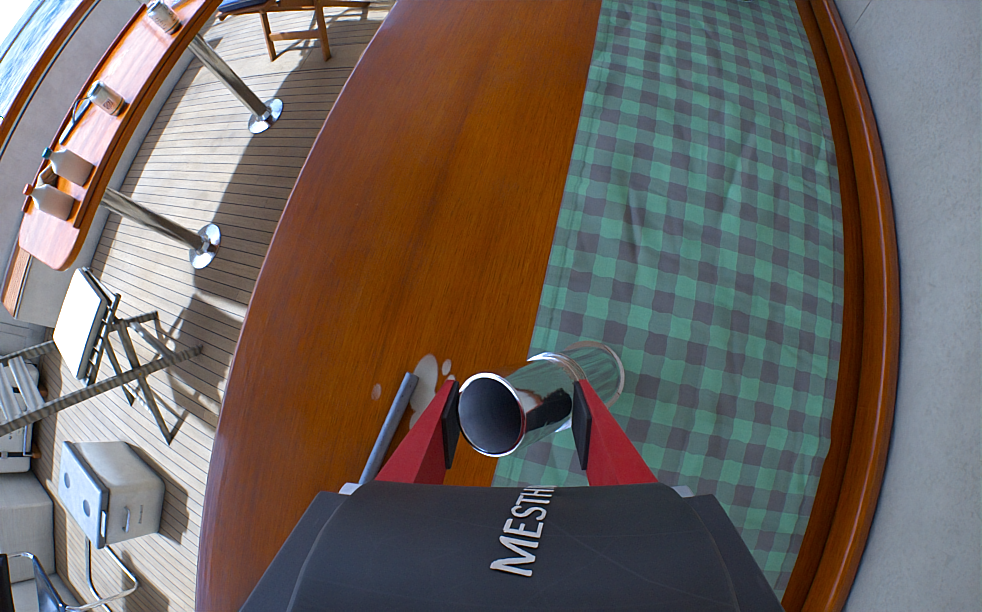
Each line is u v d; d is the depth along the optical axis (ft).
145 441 4.351
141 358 4.643
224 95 5.555
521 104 1.051
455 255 0.980
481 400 0.527
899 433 0.599
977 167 0.403
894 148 0.706
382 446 0.873
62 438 4.737
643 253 0.910
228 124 5.318
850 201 0.848
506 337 0.920
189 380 4.402
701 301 0.865
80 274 3.098
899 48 0.602
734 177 0.913
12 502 3.559
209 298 4.600
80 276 3.080
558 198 0.972
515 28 1.128
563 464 0.839
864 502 0.601
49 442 4.809
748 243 0.874
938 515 0.404
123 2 4.738
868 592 0.504
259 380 0.994
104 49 4.910
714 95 0.967
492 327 0.929
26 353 2.708
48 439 4.830
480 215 0.993
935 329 0.544
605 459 0.347
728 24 1.027
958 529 0.339
